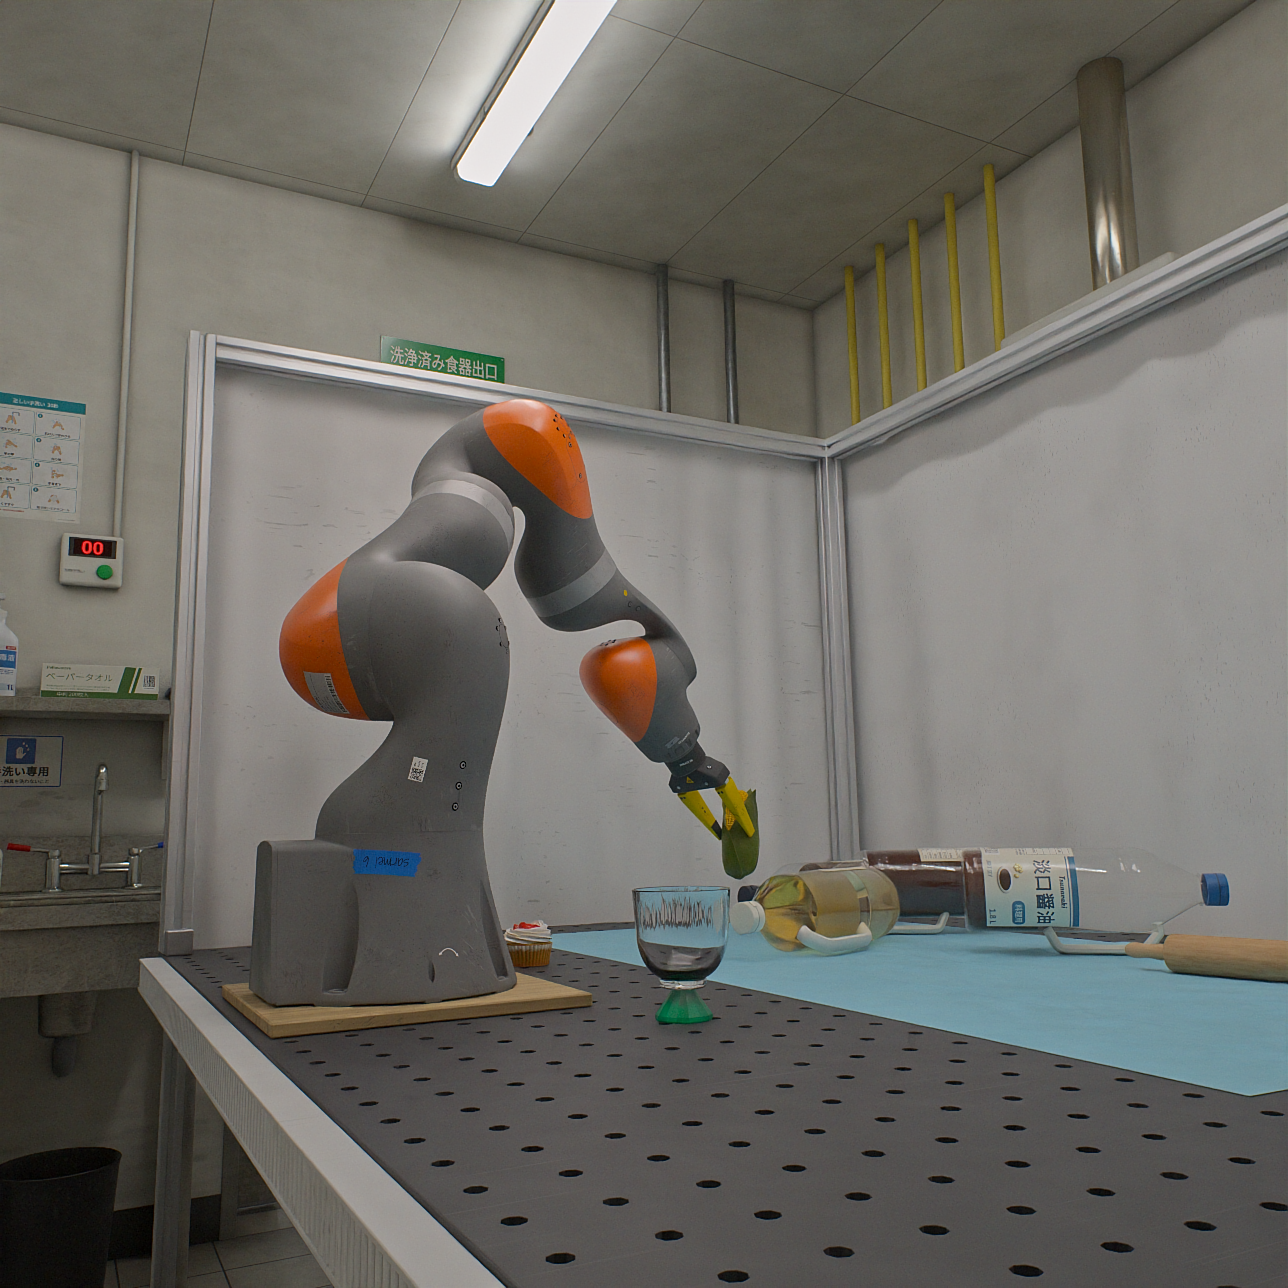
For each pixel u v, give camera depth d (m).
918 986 1.198
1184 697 1.678
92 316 2.799
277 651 1.893
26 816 2.579
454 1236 0.498
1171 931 1.693
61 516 2.701
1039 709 1.937
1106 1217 0.499
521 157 2.939
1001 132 2.877
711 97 2.714
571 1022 1.020
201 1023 1.079
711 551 2.314
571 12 2.337
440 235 3.258
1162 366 1.748
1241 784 1.600
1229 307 1.656
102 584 2.690
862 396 3.575
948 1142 0.628
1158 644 1.731
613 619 1.634
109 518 2.749
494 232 3.303
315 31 2.471
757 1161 0.589
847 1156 0.595
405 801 1.118
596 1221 0.504
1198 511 1.683
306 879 1.099
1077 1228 0.486
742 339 3.697
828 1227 0.491
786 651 2.369
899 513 2.288
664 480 2.288
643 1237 0.483
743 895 1.845
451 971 1.085
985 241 3.126
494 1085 0.775
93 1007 2.359
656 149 2.916
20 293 2.733
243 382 1.923
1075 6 2.443
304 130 2.813
